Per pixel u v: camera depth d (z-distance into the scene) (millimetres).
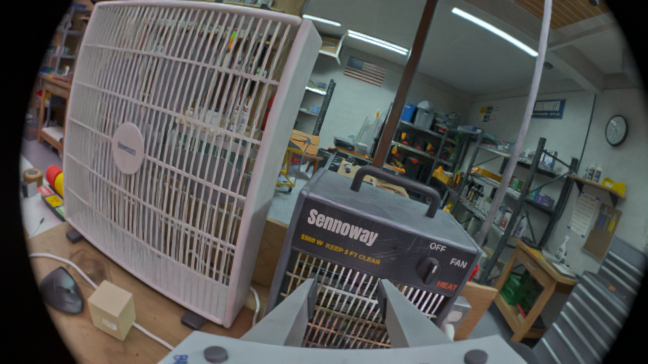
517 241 2357
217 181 428
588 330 1102
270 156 387
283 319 109
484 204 3351
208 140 458
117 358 267
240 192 430
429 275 319
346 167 2108
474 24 2739
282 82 348
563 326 1364
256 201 392
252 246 451
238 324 481
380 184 2093
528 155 2596
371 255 340
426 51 4592
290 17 329
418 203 476
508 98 4379
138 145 380
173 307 442
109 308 292
